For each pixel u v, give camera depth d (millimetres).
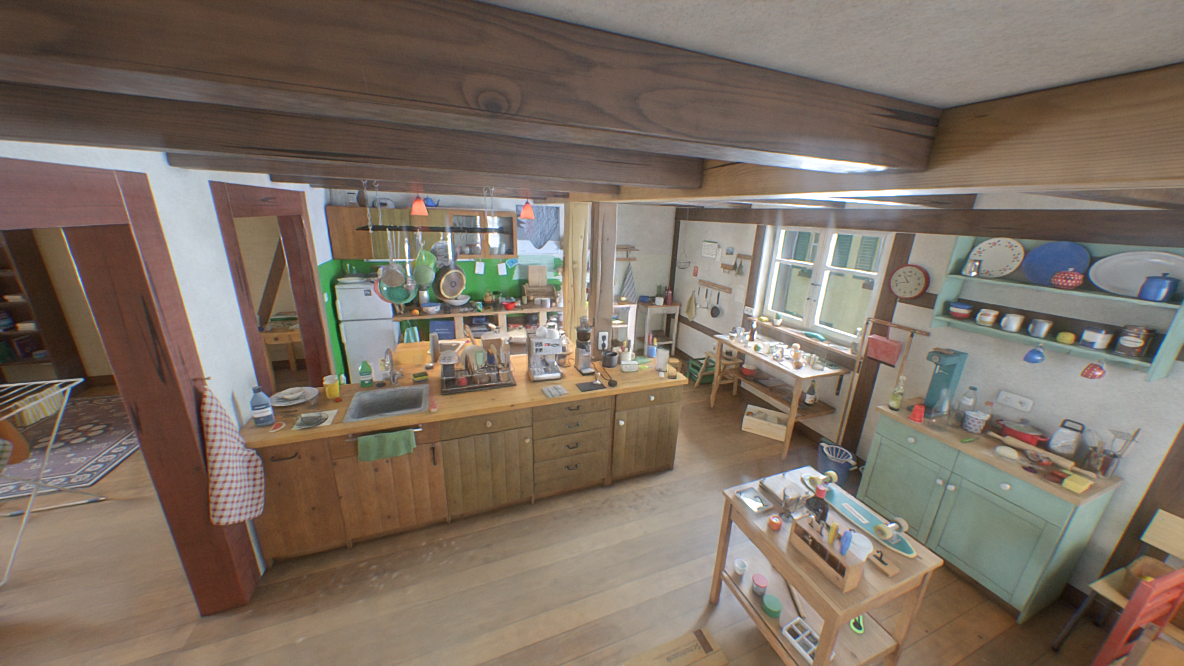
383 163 1276
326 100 504
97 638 1898
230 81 446
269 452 2099
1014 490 2111
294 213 3148
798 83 728
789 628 1820
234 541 2008
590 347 3074
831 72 706
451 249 3051
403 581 2249
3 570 2217
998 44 574
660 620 2090
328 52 469
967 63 644
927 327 2848
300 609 2071
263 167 1856
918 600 1705
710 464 3431
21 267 3729
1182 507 1888
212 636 1927
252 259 4570
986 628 2118
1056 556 2019
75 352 4196
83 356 4260
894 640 1801
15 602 2048
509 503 2850
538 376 2857
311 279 3512
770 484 2023
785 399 3707
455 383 2786
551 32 551
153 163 1643
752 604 1942
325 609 2076
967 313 2502
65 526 2525
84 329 4201
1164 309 1896
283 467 2147
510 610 2110
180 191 1799
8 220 1078
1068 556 2111
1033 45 572
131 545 2408
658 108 641
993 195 2455
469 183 2209
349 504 2345
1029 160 768
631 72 608
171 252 1710
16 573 2203
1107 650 1555
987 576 2255
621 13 529
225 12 428
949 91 780
